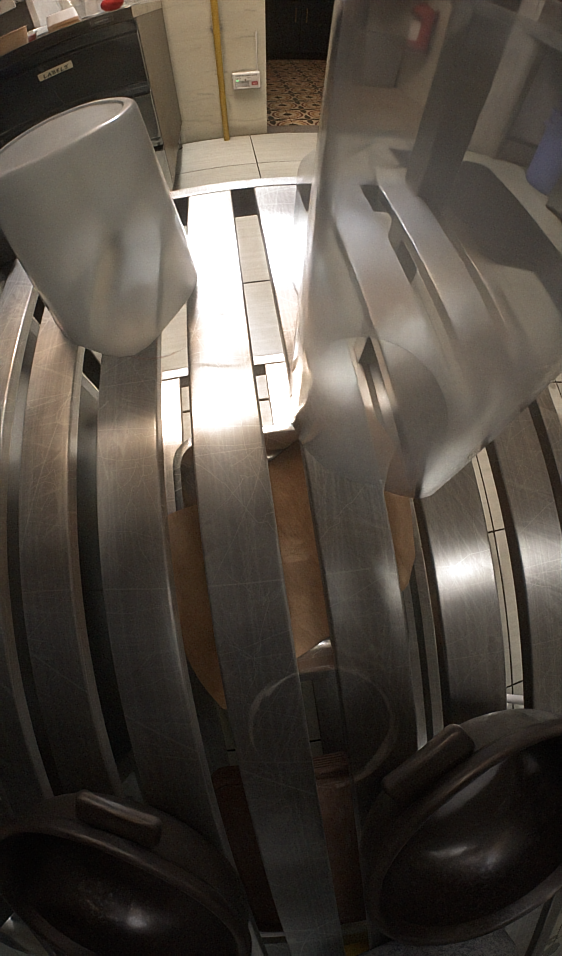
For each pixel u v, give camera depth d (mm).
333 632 199
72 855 140
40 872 114
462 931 86
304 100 1325
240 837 418
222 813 421
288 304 244
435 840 155
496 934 112
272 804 173
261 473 217
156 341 237
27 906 84
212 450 219
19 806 160
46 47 254
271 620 199
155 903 136
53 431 221
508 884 110
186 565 428
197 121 1051
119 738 473
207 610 433
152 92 534
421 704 513
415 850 152
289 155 1123
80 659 191
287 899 153
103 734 186
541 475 220
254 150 1135
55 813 114
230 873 125
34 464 216
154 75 520
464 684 191
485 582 204
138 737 181
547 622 198
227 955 89
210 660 413
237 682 191
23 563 202
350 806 434
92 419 604
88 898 122
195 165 1104
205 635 420
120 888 139
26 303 249
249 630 198
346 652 196
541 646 195
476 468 829
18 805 160
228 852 166
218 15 501
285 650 196
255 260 958
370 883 97
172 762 178
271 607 201
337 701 515
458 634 198
